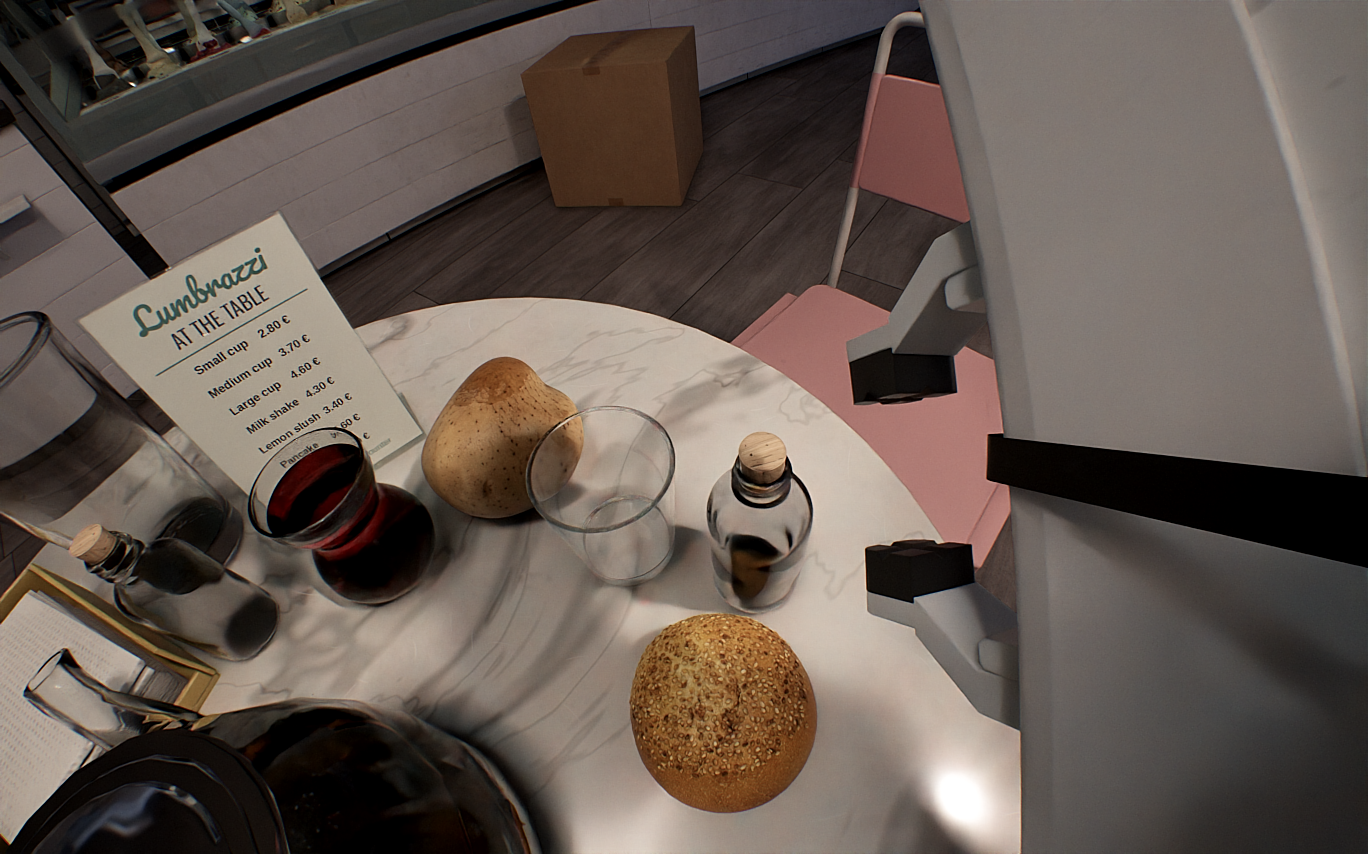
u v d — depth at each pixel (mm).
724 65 2565
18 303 1173
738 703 176
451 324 391
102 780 99
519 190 2177
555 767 197
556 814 185
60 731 179
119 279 1364
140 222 1355
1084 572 57
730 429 299
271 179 1557
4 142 1030
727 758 167
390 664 229
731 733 171
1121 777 51
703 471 283
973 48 68
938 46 75
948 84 74
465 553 265
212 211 1482
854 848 168
